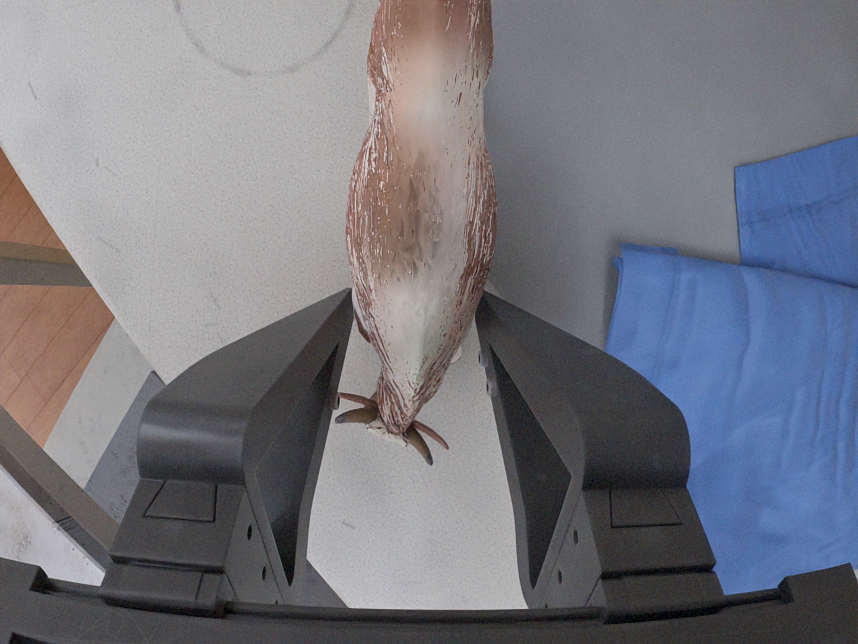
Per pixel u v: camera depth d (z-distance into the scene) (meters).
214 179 0.174
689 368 0.187
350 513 0.187
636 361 0.188
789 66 0.196
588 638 0.059
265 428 0.080
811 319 0.183
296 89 0.176
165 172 0.172
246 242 0.177
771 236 0.196
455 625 0.063
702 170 0.193
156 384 0.690
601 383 0.084
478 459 0.192
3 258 0.413
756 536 0.204
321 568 0.187
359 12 0.177
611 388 0.082
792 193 0.197
